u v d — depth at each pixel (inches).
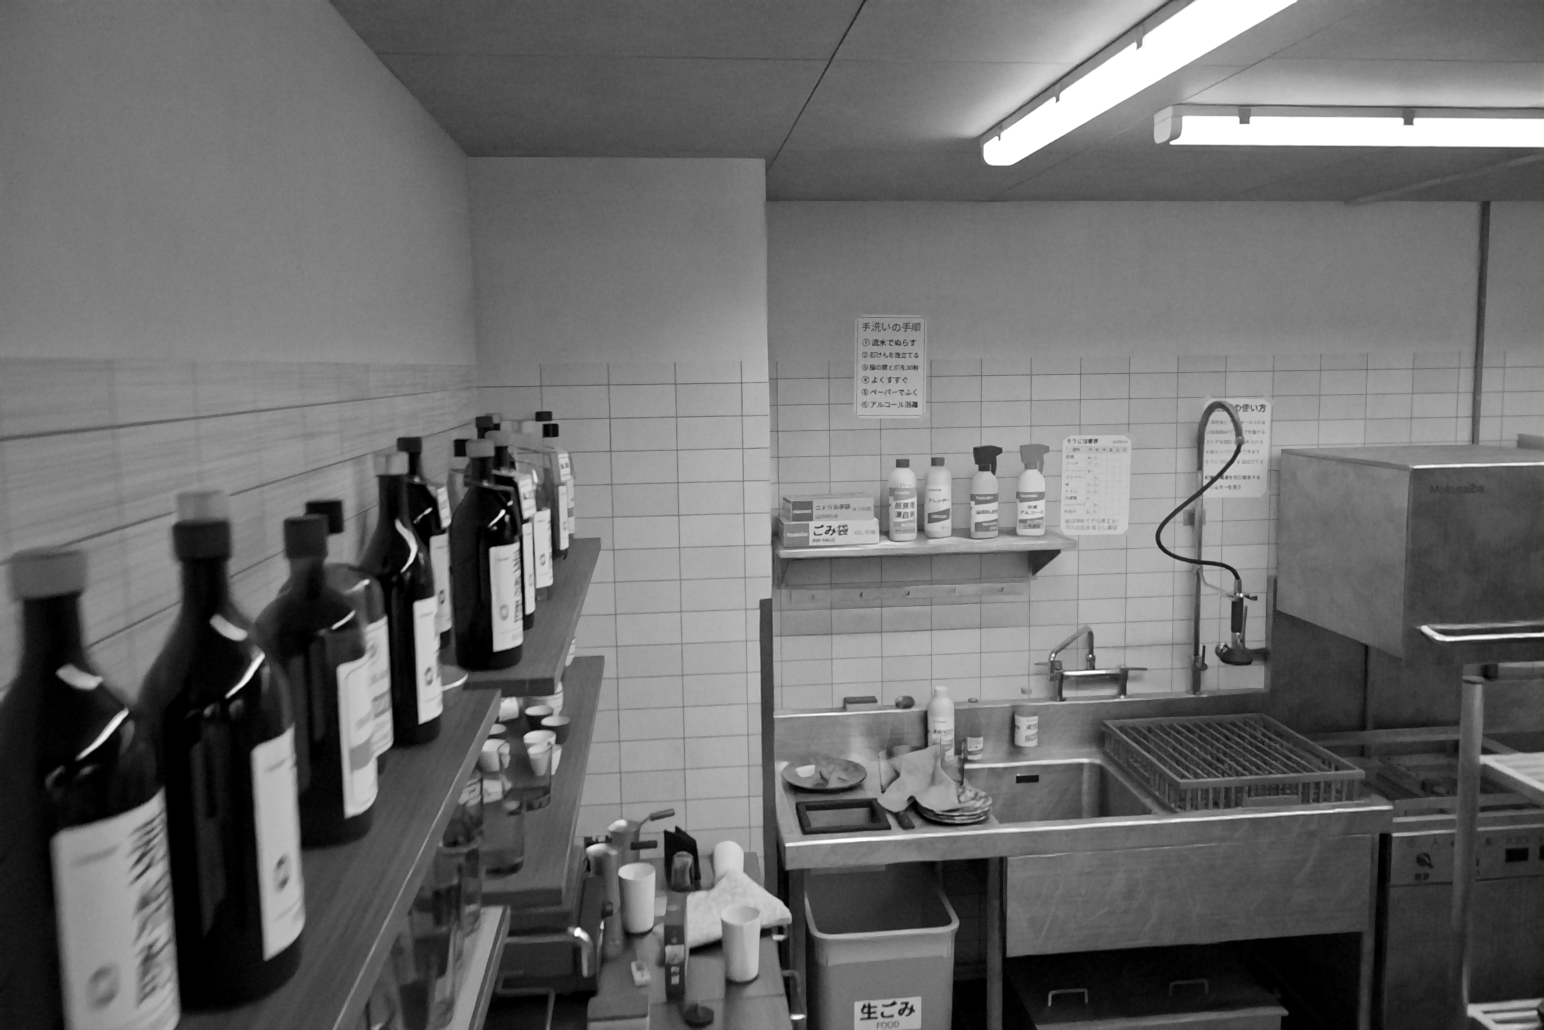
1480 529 111.04
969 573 132.19
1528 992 117.20
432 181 81.36
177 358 37.30
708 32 61.98
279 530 46.84
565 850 60.27
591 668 96.74
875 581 131.06
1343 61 70.01
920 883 126.19
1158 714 133.97
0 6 27.62
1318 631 135.79
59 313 29.99
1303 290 133.23
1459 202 134.26
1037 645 133.97
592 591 101.95
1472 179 117.73
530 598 64.45
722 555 102.92
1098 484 132.75
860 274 127.37
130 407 33.89
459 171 92.89
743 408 101.81
